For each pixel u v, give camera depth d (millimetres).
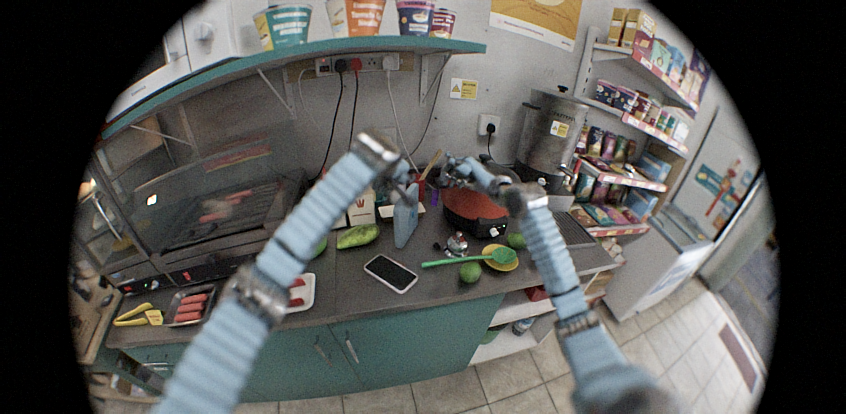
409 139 850
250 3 249
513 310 1012
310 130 719
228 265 588
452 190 725
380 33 523
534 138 749
